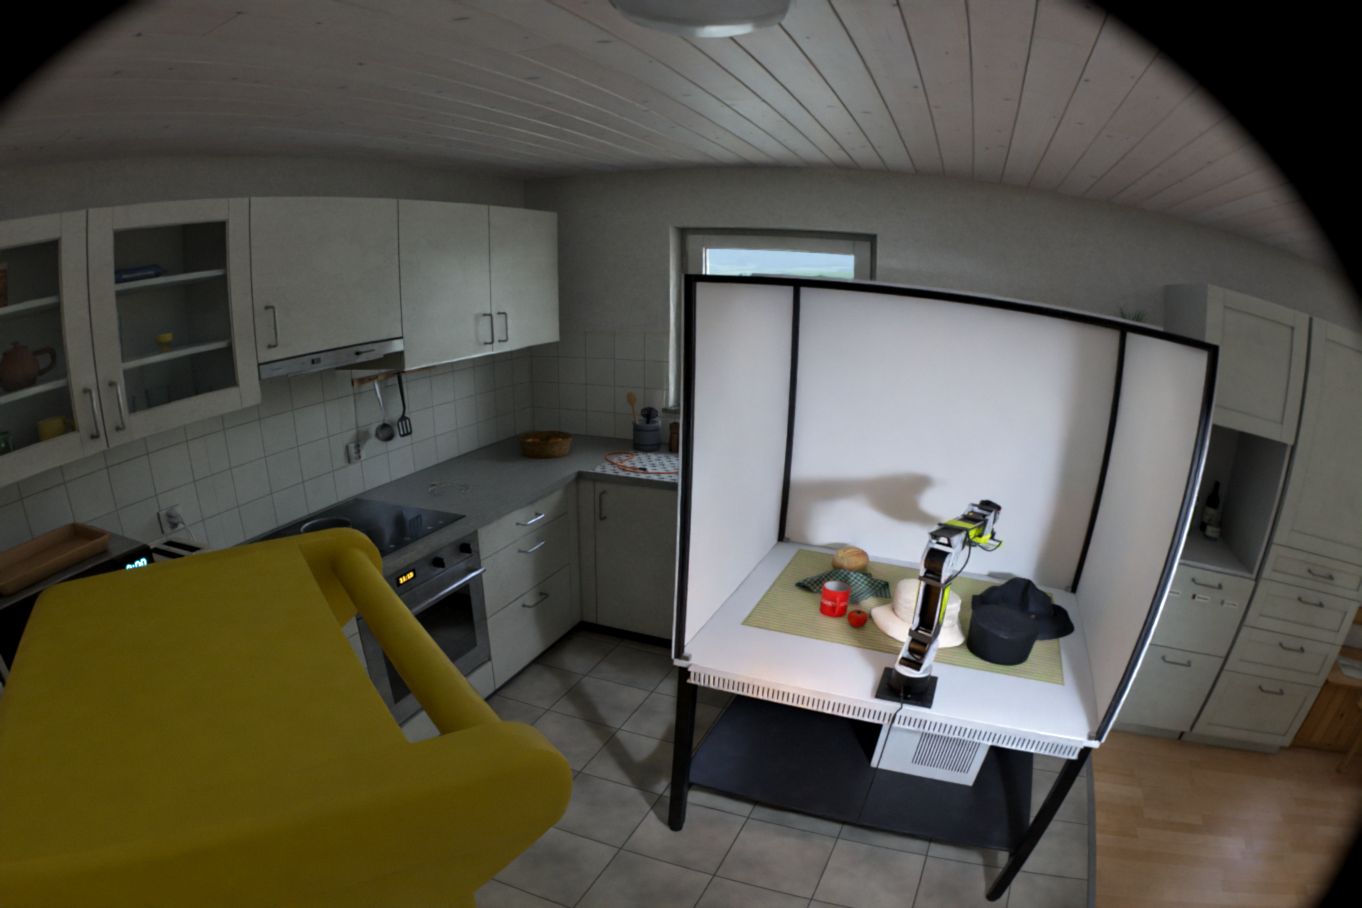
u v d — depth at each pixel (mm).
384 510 2489
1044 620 1900
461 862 727
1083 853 1827
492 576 2591
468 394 3163
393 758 671
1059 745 1399
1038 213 2162
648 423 3171
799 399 2335
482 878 755
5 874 430
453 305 2407
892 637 1901
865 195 2462
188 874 536
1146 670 2219
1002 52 828
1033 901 1679
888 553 2426
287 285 1746
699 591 1891
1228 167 1007
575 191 2988
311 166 1993
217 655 842
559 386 3501
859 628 1956
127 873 500
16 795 528
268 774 630
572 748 2568
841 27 882
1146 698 2256
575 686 2964
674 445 3207
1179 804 1935
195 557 1158
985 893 1751
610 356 3310
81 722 669
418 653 925
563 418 3573
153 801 566
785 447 2411
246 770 632
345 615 1326
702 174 2709
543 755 708
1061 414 1932
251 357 1719
